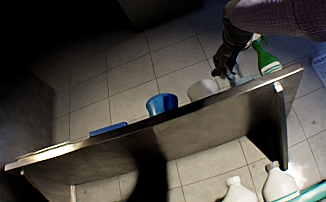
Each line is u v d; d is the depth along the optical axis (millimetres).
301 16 194
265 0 261
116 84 1363
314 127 861
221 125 804
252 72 1102
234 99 662
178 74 1247
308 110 907
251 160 909
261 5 271
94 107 1338
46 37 1984
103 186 1078
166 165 1030
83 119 1325
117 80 1375
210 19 1365
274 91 672
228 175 914
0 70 1037
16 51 2140
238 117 780
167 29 1442
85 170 938
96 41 1637
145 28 1513
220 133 868
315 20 180
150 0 1331
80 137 1270
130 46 1480
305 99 936
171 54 1330
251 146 938
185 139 840
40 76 1706
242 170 903
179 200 931
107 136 727
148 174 1037
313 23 186
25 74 1256
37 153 833
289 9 213
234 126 842
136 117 1207
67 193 1065
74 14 1985
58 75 1614
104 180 1092
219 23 1325
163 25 1473
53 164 824
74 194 1100
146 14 1416
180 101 1165
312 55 1018
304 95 946
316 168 777
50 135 1321
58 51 1772
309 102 921
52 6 1847
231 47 450
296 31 225
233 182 521
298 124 899
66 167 873
